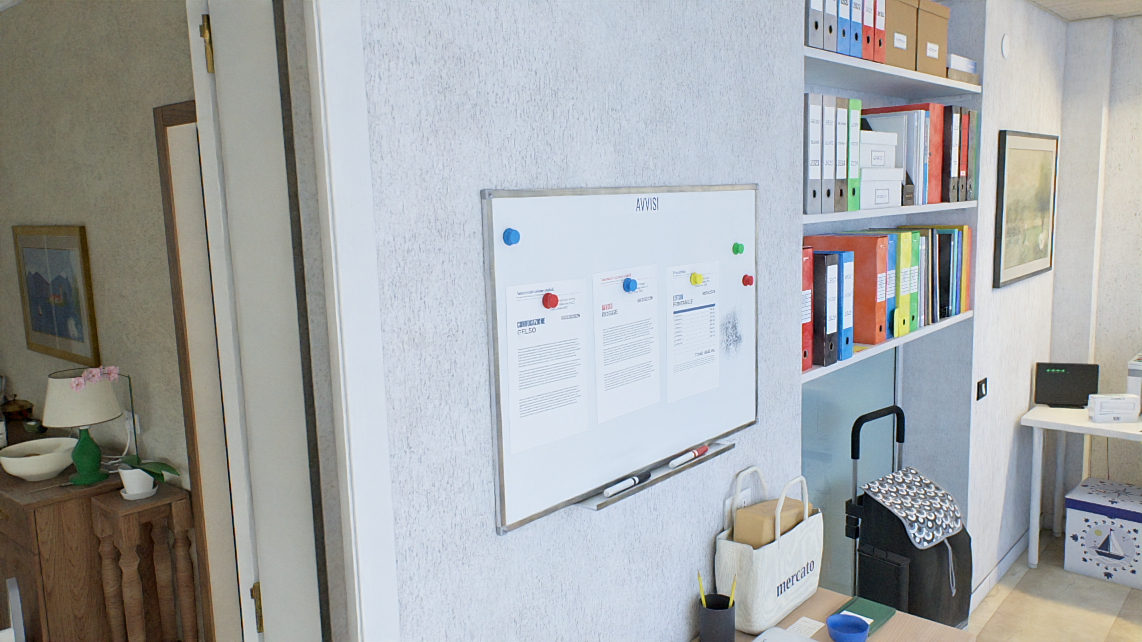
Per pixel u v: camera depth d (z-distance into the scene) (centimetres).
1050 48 405.1
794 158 224.3
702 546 203.4
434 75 133.7
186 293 302.1
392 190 129.3
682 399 190.6
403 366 133.1
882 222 341.9
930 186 305.7
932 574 288.5
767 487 225.9
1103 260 437.4
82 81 329.5
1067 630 354.8
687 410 192.5
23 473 312.3
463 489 144.5
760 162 211.2
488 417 147.6
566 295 158.9
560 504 161.4
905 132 284.9
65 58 337.4
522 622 157.9
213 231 147.9
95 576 313.1
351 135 122.1
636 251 174.1
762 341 218.4
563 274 157.9
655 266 179.3
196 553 316.4
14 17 367.5
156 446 328.1
